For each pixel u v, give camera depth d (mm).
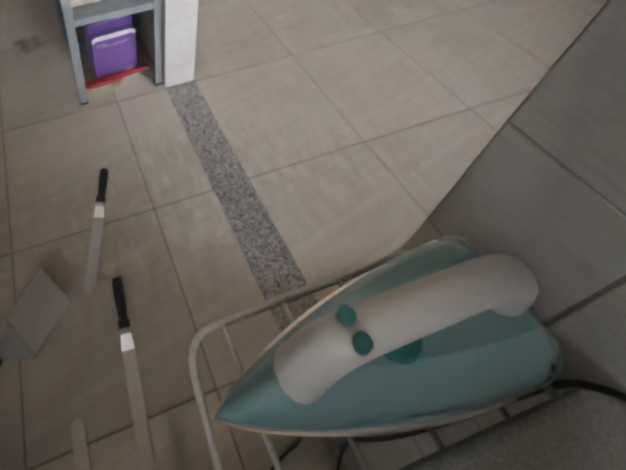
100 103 1728
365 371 343
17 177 1496
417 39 1905
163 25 1586
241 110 1663
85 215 1379
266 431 368
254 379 361
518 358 350
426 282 331
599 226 367
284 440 968
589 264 382
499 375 348
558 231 399
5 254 1299
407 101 1650
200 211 1368
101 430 995
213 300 1177
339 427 359
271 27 2020
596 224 369
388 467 771
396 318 314
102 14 1479
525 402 476
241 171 1465
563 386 380
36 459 967
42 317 1138
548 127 386
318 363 313
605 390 344
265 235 1299
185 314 1156
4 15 2201
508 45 1846
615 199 352
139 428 985
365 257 1240
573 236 388
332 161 1475
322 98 1684
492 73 1734
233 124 1616
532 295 339
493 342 353
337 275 459
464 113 1595
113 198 1418
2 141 1613
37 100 1757
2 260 1287
